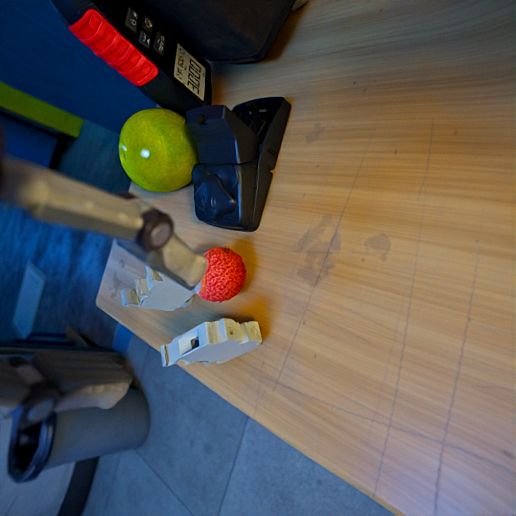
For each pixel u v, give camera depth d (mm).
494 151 160
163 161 268
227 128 224
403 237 181
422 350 163
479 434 141
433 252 170
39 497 1464
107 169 2221
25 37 762
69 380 101
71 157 2741
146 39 243
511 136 156
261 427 1073
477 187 162
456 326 156
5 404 83
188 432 1269
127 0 234
